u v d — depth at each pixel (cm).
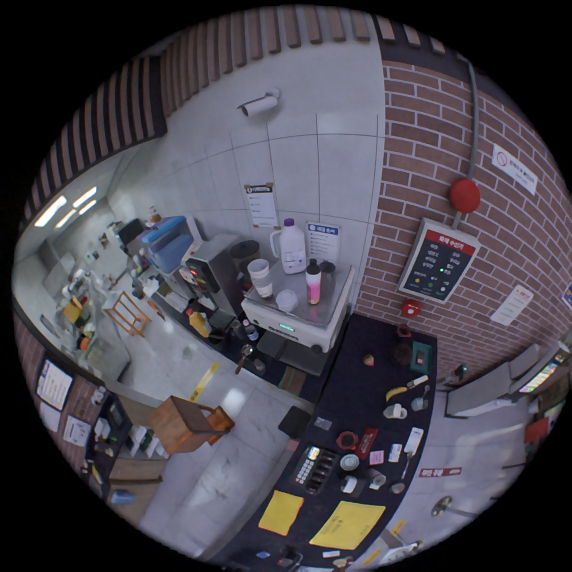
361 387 84.2
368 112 36.1
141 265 197.3
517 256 33.7
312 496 42.2
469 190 33.2
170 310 134.8
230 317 122.6
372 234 74.7
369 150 48.1
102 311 190.1
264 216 94.9
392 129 37.4
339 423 71.4
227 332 116.6
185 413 90.1
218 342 107.0
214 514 50.2
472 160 25.8
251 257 85.8
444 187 42.6
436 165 38.6
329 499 39.9
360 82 26.5
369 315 115.7
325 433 68.4
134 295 265.5
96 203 203.9
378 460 52.6
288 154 62.5
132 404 82.0
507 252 37.5
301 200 78.4
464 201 37.0
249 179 80.0
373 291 99.1
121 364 154.9
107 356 131.1
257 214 95.9
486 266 49.6
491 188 28.6
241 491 81.1
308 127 49.7
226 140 64.6
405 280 74.8
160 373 171.7
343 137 48.3
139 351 193.1
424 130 31.2
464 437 81.4
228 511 58.0
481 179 29.7
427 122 28.0
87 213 185.6
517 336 50.6
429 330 96.9
